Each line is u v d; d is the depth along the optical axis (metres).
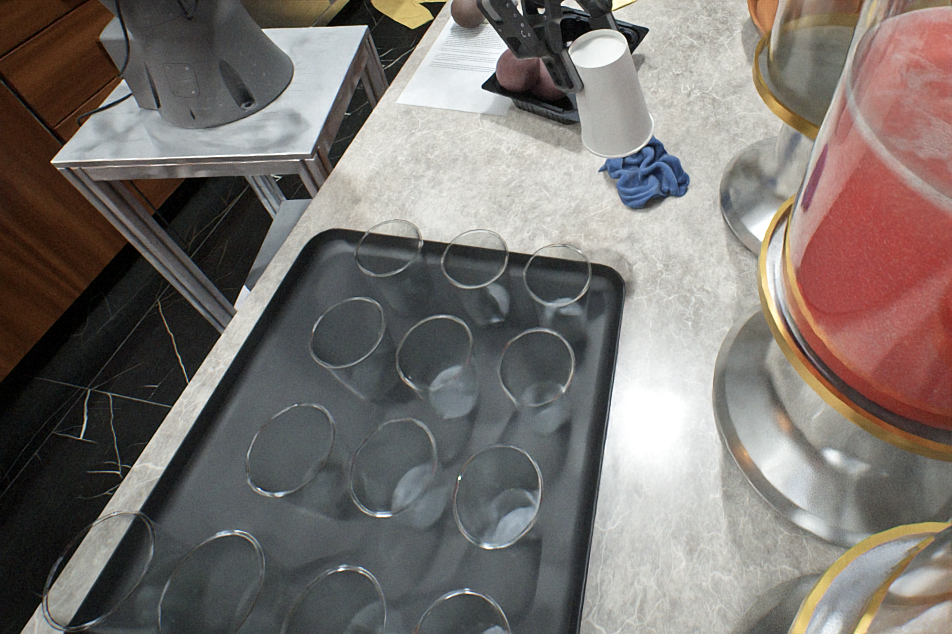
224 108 1.009
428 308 0.590
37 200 1.381
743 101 0.813
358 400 0.525
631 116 0.489
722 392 0.507
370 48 1.251
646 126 0.511
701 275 0.614
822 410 0.423
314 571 0.434
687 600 0.420
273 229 1.470
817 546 0.441
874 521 0.430
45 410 1.400
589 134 0.507
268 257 1.409
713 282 0.607
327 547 0.445
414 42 2.483
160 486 0.464
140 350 1.505
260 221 1.803
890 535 0.279
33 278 1.391
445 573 0.432
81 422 1.378
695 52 0.898
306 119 1.027
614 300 0.587
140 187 1.647
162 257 1.163
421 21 2.590
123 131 1.015
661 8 0.991
